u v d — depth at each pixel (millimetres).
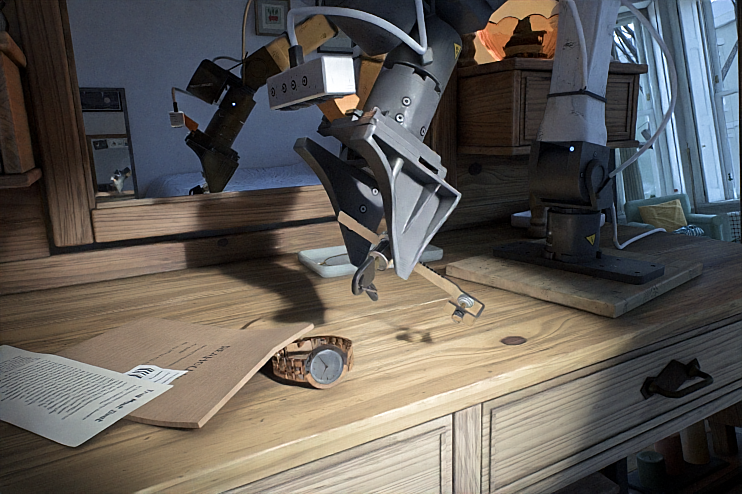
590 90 574
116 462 301
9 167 474
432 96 417
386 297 585
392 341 462
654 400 548
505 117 762
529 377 409
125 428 337
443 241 868
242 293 617
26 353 459
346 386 383
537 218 862
